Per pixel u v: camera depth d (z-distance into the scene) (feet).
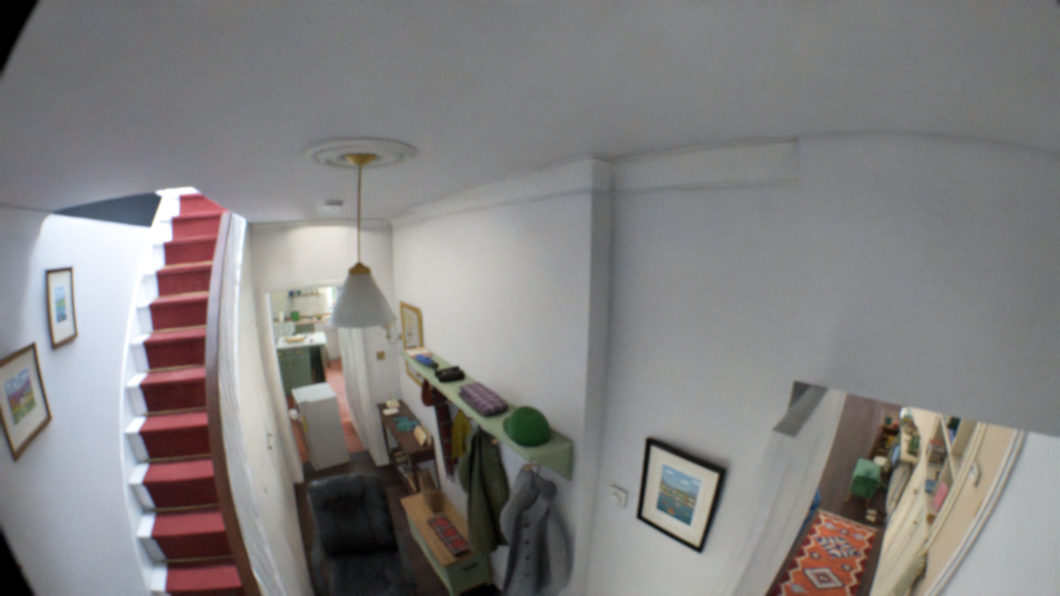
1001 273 0.962
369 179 4.220
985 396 1.049
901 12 0.515
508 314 5.293
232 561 3.498
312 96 1.563
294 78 1.302
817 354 2.116
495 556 6.845
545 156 3.448
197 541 3.189
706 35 1.112
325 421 10.933
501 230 5.256
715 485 3.095
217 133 1.665
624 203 3.862
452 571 6.304
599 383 4.269
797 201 2.419
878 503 7.637
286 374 16.087
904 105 1.095
